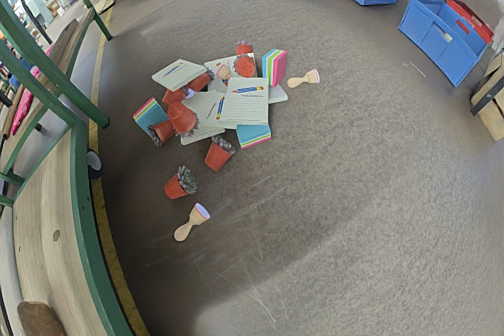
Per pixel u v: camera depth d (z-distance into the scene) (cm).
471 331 20.1
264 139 46.6
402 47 60.1
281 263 37.4
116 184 45.6
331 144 45.9
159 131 44.6
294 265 37.0
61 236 24.4
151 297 35.1
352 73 54.1
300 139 46.8
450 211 36.8
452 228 35.0
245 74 46.0
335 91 51.6
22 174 51.9
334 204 40.9
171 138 49.3
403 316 29.5
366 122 47.6
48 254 22.7
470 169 40.0
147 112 43.8
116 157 48.7
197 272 37.4
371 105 49.5
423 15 47.8
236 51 55.3
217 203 42.6
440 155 42.8
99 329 18.3
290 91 52.2
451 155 42.4
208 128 41.6
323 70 54.8
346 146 45.5
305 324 32.2
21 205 27.3
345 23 65.2
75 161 30.4
